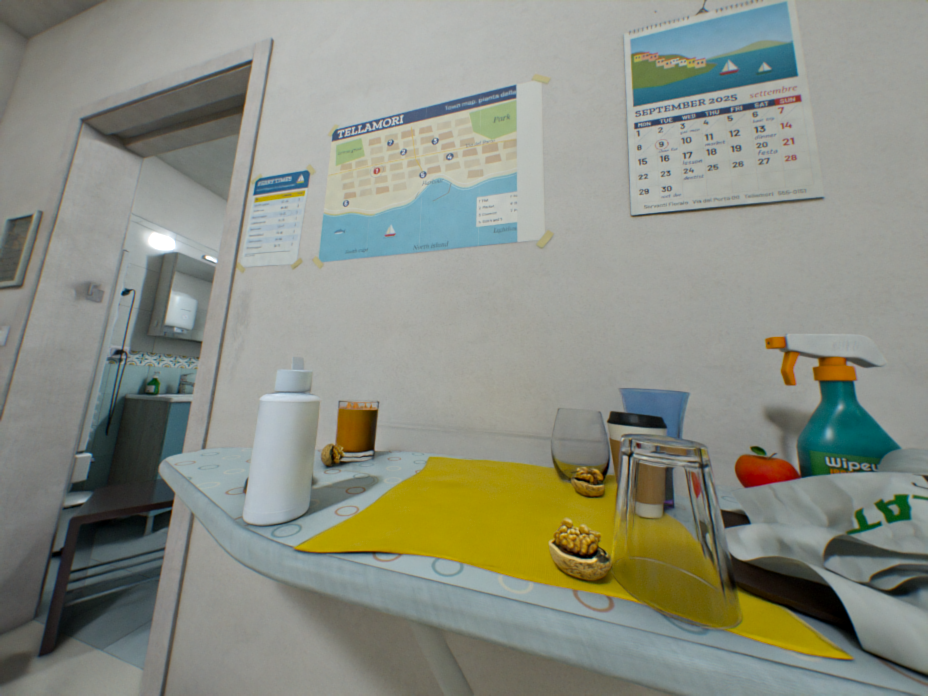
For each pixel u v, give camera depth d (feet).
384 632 1.884
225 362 2.633
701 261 1.738
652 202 1.851
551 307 1.932
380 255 2.362
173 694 2.228
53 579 4.394
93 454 5.872
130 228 6.412
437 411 2.027
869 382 1.453
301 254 2.597
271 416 0.879
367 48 2.793
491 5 2.473
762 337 1.599
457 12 2.562
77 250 4.024
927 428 1.372
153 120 4.010
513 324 1.982
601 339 1.817
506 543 0.800
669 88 1.936
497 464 1.629
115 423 6.185
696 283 1.727
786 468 1.190
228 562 2.286
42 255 3.746
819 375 1.200
